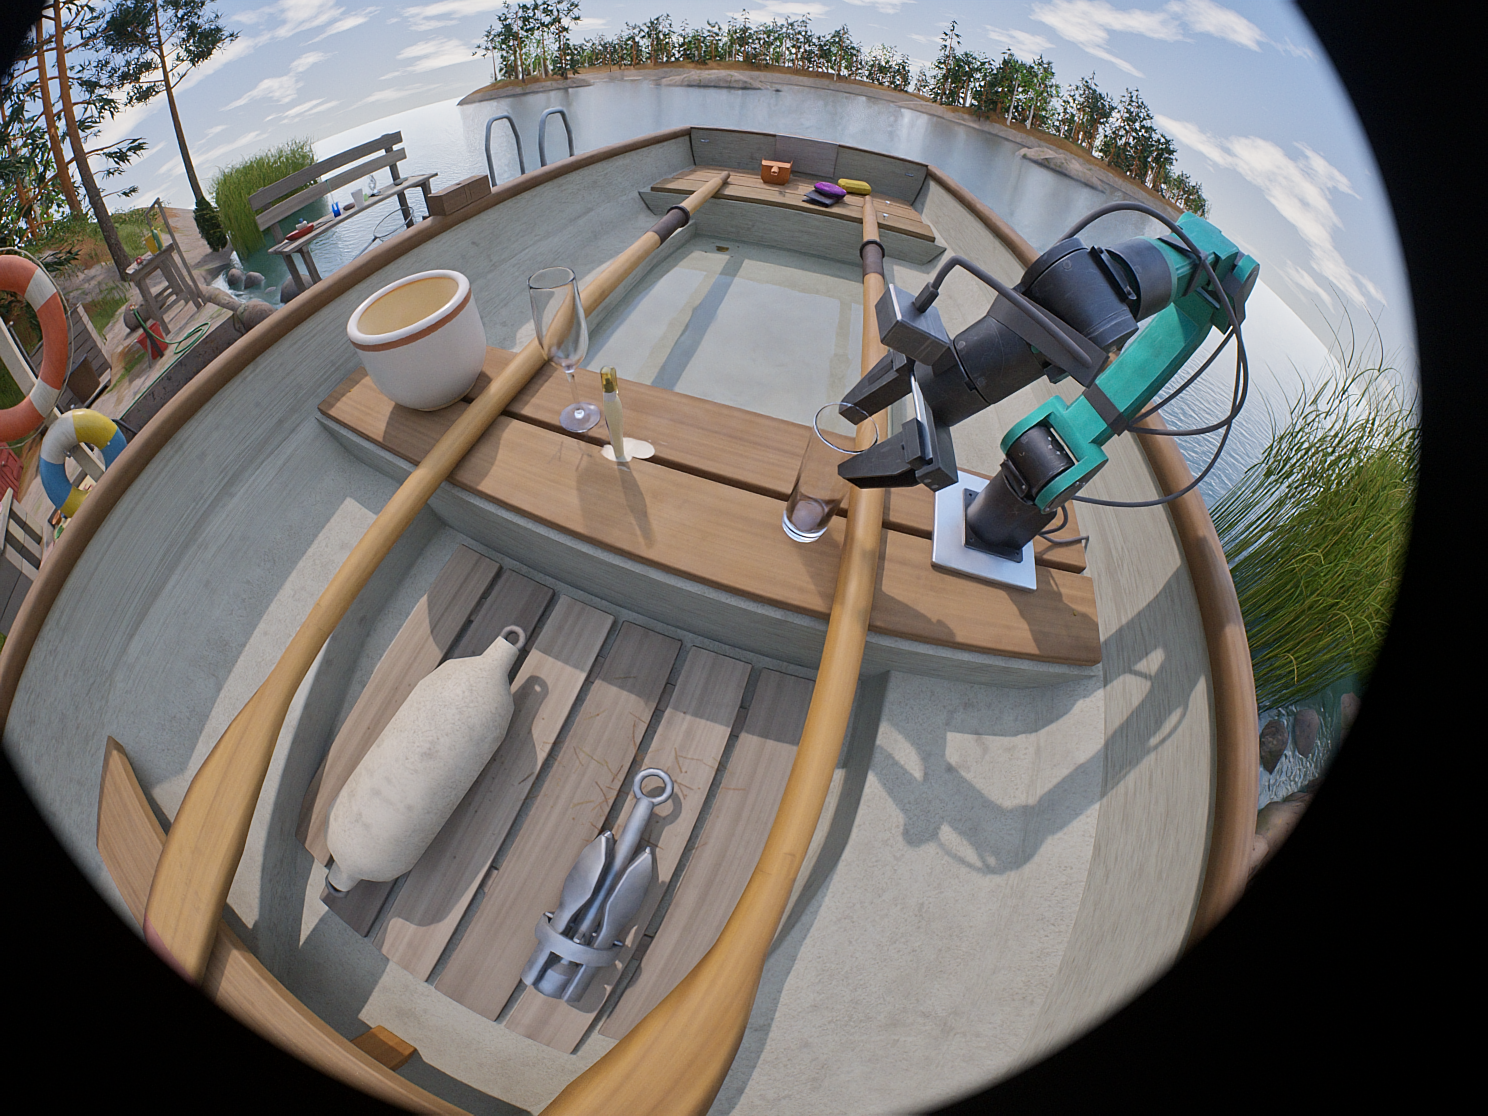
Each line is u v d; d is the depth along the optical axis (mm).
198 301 2473
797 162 1531
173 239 1971
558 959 181
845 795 352
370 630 511
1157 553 286
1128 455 387
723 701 458
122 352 2165
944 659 356
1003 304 217
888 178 1433
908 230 1173
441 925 208
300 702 348
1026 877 165
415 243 758
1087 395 296
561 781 380
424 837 260
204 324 2189
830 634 340
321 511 571
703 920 252
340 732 375
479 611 548
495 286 974
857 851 268
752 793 371
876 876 241
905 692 397
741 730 432
